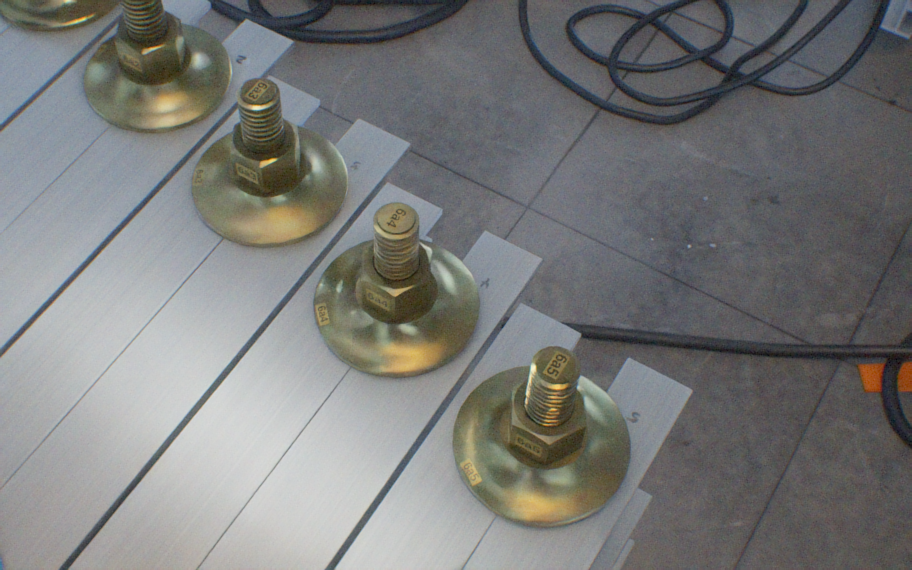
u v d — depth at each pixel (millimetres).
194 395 1031
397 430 1017
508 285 1098
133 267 1100
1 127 1191
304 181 1127
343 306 1064
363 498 983
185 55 1207
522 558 958
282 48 1251
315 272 1101
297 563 952
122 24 1173
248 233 1111
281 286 1092
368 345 1046
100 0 1269
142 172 1159
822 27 2024
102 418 1017
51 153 1170
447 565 954
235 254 1110
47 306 1145
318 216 1123
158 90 1186
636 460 1006
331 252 1113
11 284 1088
